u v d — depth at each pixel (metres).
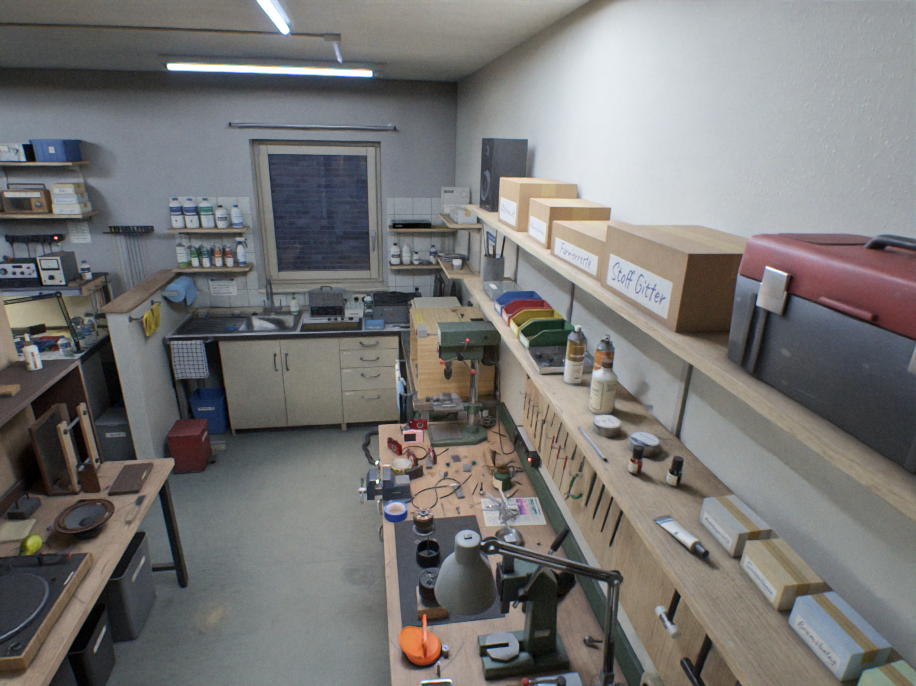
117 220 4.065
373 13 1.930
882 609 0.755
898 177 0.713
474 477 2.475
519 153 2.218
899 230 0.715
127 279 4.228
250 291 4.411
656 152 1.325
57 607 1.679
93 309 3.805
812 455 0.876
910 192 0.698
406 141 4.204
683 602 1.229
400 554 1.996
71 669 1.951
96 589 1.824
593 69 1.670
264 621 2.633
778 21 0.912
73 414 2.417
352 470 3.871
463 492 2.367
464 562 1.212
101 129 3.834
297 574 2.929
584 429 1.281
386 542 2.059
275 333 3.987
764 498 0.990
